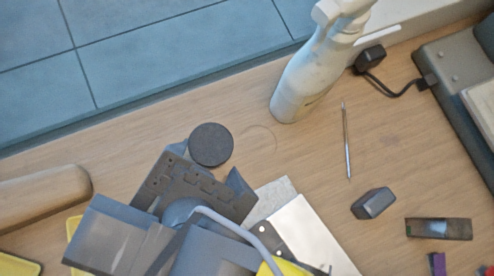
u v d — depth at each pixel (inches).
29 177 18.12
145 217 10.94
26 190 17.87
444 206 21.68
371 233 20.81
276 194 20.83
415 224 20.07
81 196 18.36
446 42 22.99
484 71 22.70
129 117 21.20
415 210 21.43
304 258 19.66
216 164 18.57
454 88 22.15
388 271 20.33
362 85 23.29
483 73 22.65
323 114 22.48
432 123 23.07
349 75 23.38
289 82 17.70
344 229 20.72
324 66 16.23
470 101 20.44
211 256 8.17
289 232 19.95
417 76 23.88
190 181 14.45
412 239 20.95
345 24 13.53
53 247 18.93
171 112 21.53
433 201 21.69
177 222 12.46
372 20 20.23
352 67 23.56
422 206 21.54
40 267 18.61
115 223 9.60
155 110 21.47
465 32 23.35
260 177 21.03
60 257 18.83
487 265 20.99
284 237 19.85
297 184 21.14
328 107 22.64
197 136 18.98
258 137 21.66
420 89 23.64
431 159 22.40
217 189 14.72
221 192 14.78
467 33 23.35
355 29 13.77
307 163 21.54
